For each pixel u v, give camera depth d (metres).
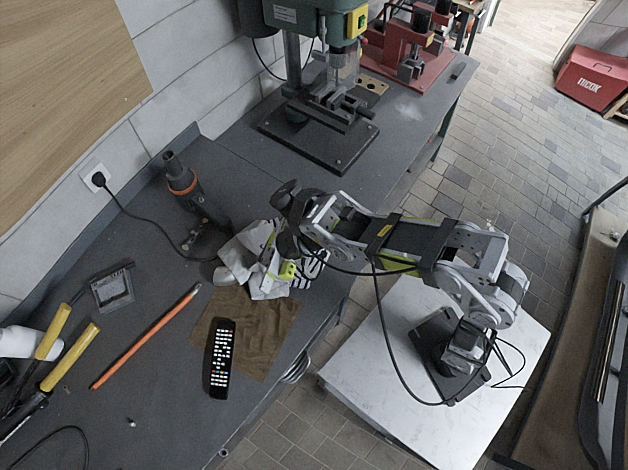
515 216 1.897
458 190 1.996
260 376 0.724
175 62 0.835
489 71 2.626
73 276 0.846
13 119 0.511
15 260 0.683
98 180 0.755
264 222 0.866
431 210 1.931
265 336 0.770
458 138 2.202
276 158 1.121
